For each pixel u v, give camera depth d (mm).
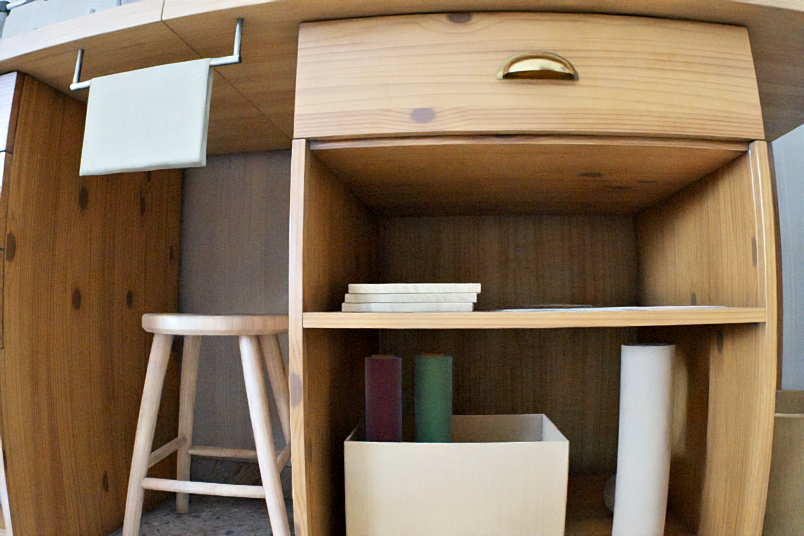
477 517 712
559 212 1196
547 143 681
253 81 908
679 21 649
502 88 670
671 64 648
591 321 645
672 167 768
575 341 1219
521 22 672
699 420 824
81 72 795
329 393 809
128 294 1111
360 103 689
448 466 719
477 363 1240
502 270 1245
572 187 936
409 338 1260
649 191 945
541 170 822
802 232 1204
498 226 1251
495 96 671
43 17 1485
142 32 692
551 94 663
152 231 1212
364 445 728
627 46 655
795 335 1194
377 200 1072
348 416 934
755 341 646
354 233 1005
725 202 737
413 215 1253
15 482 726
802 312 1194
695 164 742
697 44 645
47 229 847
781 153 1220
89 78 823
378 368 790
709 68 642
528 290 1236
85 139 698
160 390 919
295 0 649
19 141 762
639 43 654
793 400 881
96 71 800
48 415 831
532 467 710
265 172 1360
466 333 1246
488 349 1239
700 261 841
